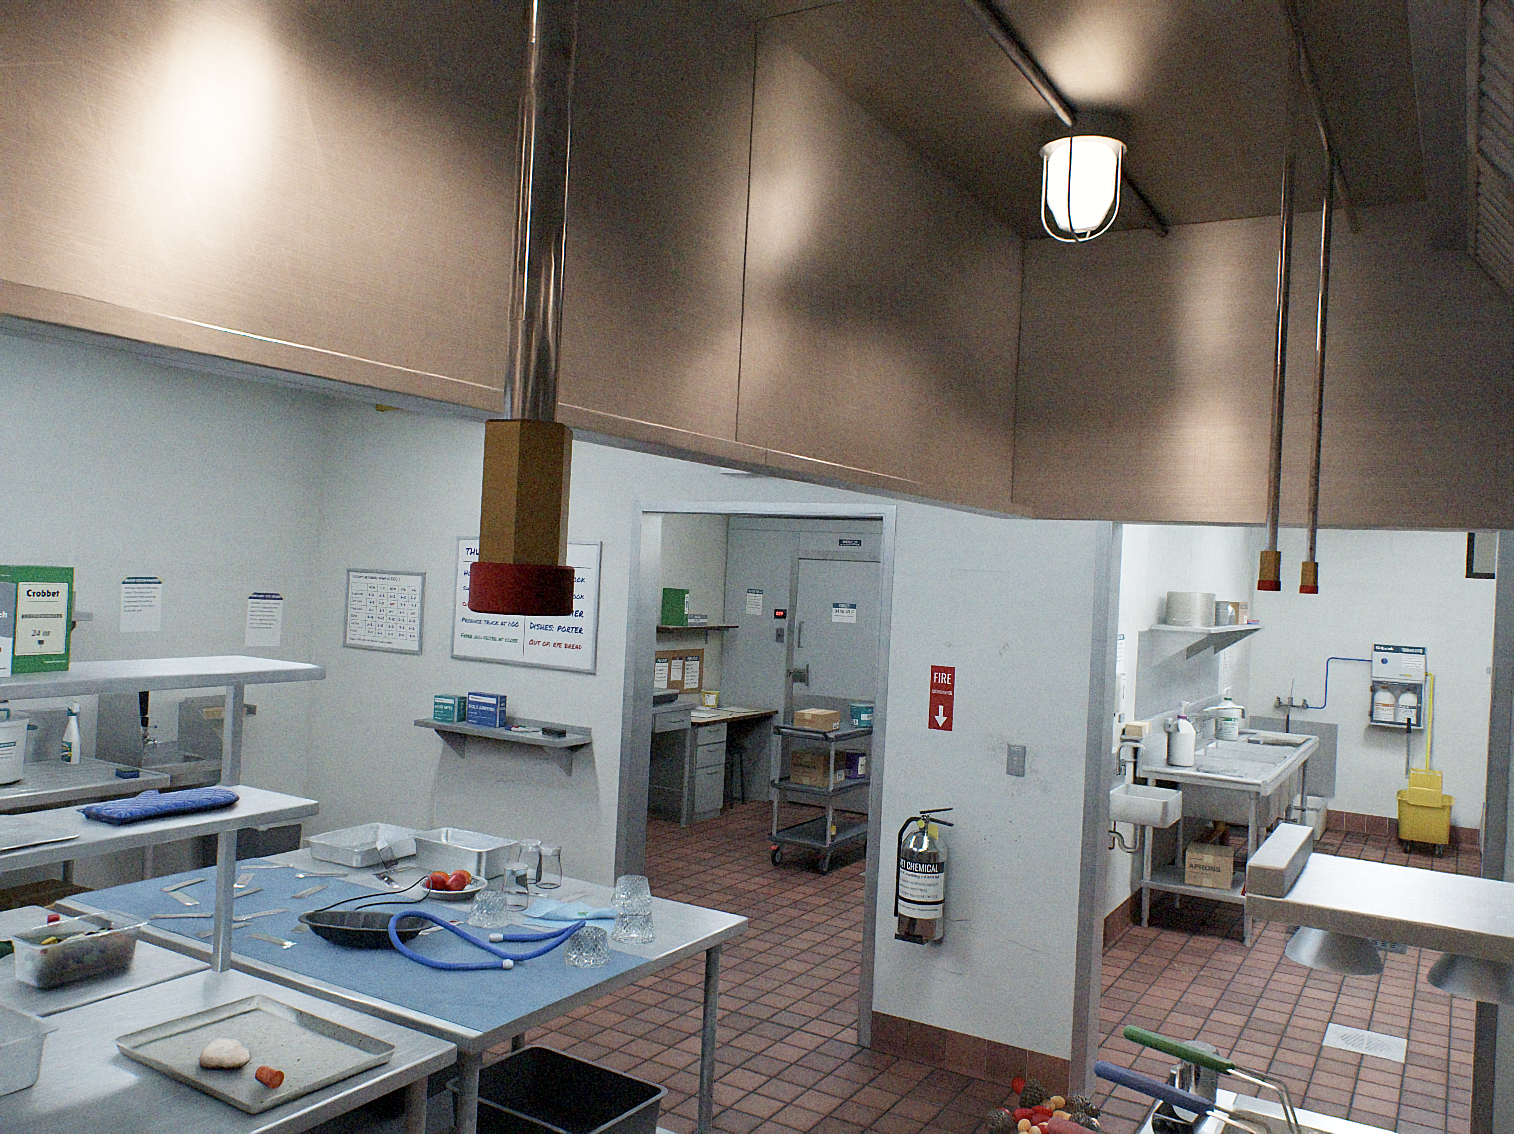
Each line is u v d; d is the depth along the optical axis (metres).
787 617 9.827
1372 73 1.566
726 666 10.112
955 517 4.683
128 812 2.351
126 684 2.261
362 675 6.349
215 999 2.602
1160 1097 1.705
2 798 4.468
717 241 1.446
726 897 6.883
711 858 7.787
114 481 5.558
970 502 2.085
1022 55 1.533
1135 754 6.750
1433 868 8.553
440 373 1.069
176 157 0.846
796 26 1.514
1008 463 2.381
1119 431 2.299
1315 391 1.719
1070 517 2.343
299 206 0.935
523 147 0.286
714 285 1.444
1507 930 1.825
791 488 5.060
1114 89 1.657
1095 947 4.407
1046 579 4.492
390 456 6.290
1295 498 2.138
